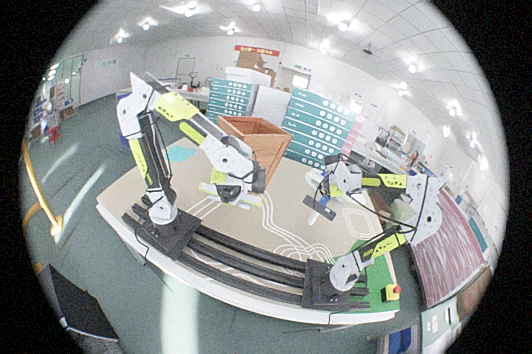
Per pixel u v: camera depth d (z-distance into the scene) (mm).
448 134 4112
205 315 752
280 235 613
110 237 873
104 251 749
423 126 5648
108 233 887
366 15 1353
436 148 5819
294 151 1300
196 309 766
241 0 2122
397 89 4939
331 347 645
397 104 5776
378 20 1283
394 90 5398
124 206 485
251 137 527
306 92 1022
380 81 5502
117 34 2271
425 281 945
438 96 2264
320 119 1110
